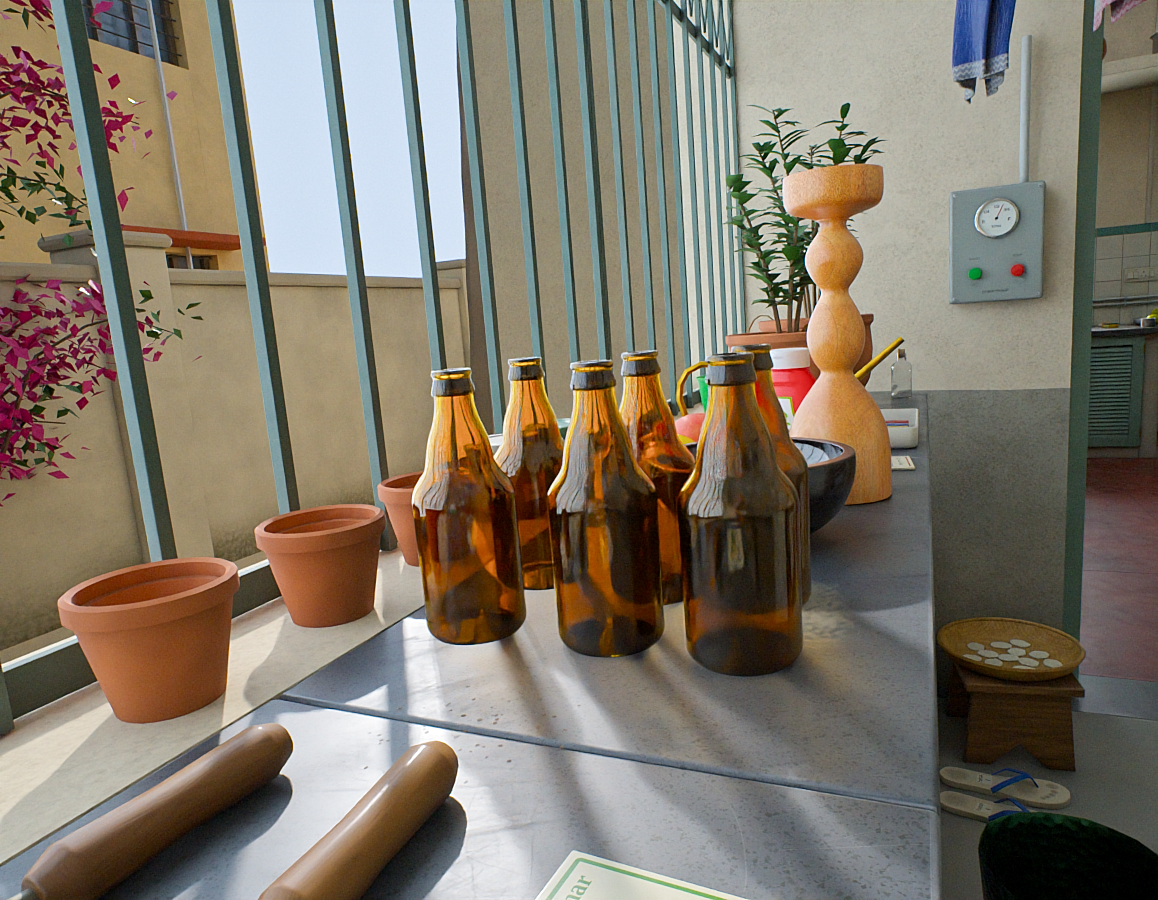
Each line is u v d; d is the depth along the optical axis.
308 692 0.449
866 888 0.265
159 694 0.421
